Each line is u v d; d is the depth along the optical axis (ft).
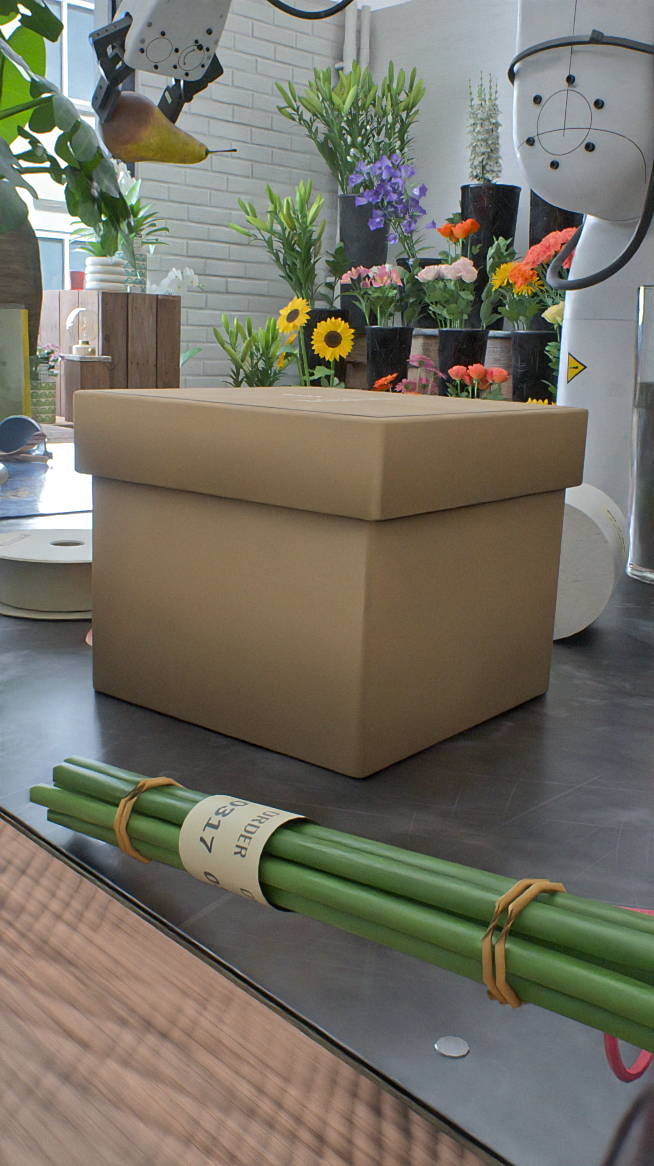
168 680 1.321
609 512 1.817
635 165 2.188
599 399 2.479
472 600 1.284
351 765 1.164
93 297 11.503
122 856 0.976
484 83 13.890
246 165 14.281
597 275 2.372
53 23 5.561
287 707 1.209
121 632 1.361
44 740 1.241
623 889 0.954
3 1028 0.731
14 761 1.178
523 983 0.584
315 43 14.671
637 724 1.375
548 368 11.643
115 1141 0.634
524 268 10.219
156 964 0.812
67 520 2.649
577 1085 0.698
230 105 13.968
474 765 1.220
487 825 1.070
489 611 1.320
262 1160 0.624
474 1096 0.684
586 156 2.185
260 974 0.805
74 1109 0.658
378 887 0.668
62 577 1.761
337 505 1.108
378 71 15.144
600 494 1.893
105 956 0.819
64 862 0.985
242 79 14.009
